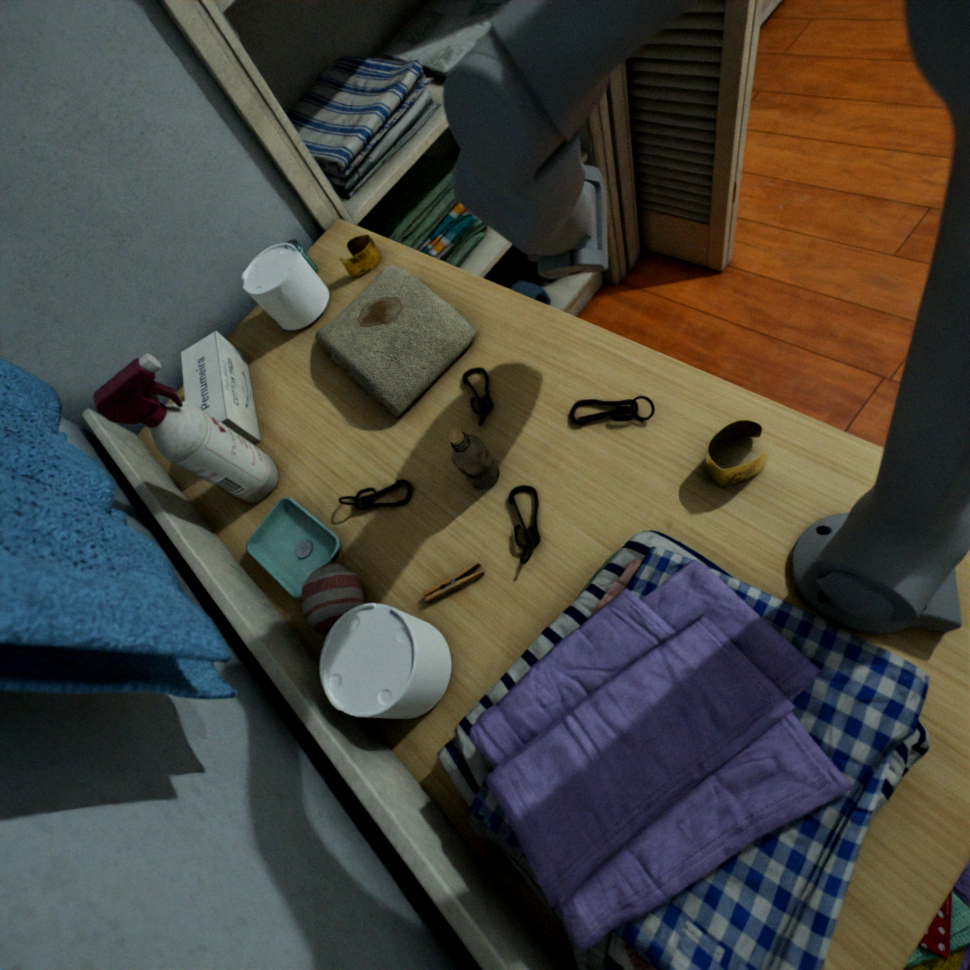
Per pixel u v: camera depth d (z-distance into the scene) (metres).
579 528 0.565
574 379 0.645
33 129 0.653
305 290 0.816
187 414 0.621
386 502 0.666
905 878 0.375
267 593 0.671
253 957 0.281
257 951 0.285
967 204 0.166
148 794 0.323
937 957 0.871
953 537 0.328
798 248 1.632
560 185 0.324
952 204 0.172
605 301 1.804
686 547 0.478
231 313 0.939
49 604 0.212
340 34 1.197
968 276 0.186
